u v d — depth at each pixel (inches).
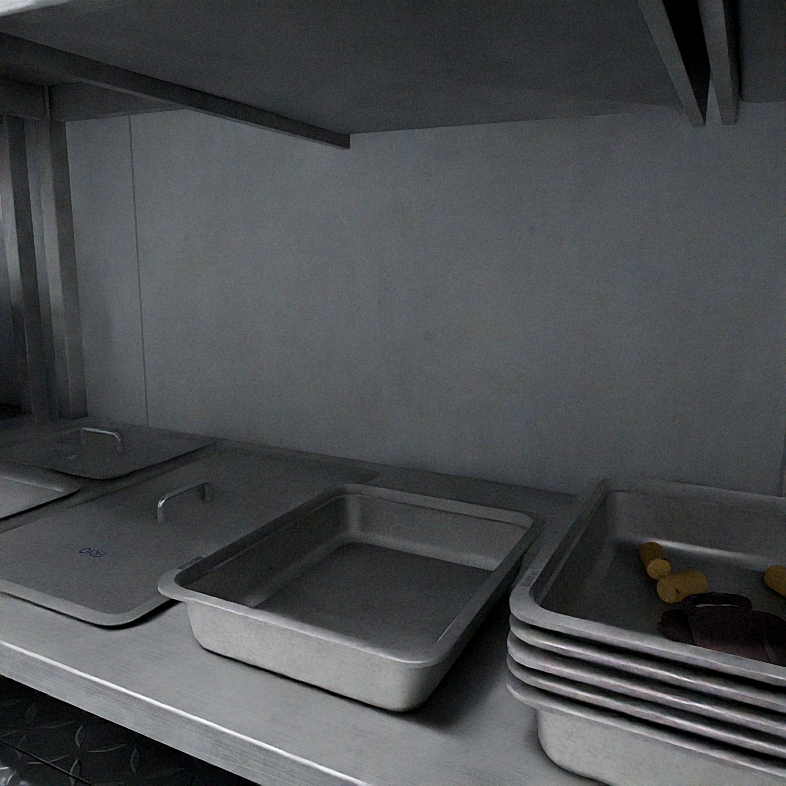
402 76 26.04
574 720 17.74
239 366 52.08
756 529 25.70
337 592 28.20
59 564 30.40
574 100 29.82
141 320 55.76
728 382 37.28
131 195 53.97
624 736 17.21
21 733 32.63
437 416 45.40
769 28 20.12
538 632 17.49
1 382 65.14
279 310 49.58
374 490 33.16
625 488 27.76
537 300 41.15
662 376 38.74
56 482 40.48
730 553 26.09
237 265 50.56
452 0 18.14
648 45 21.87
